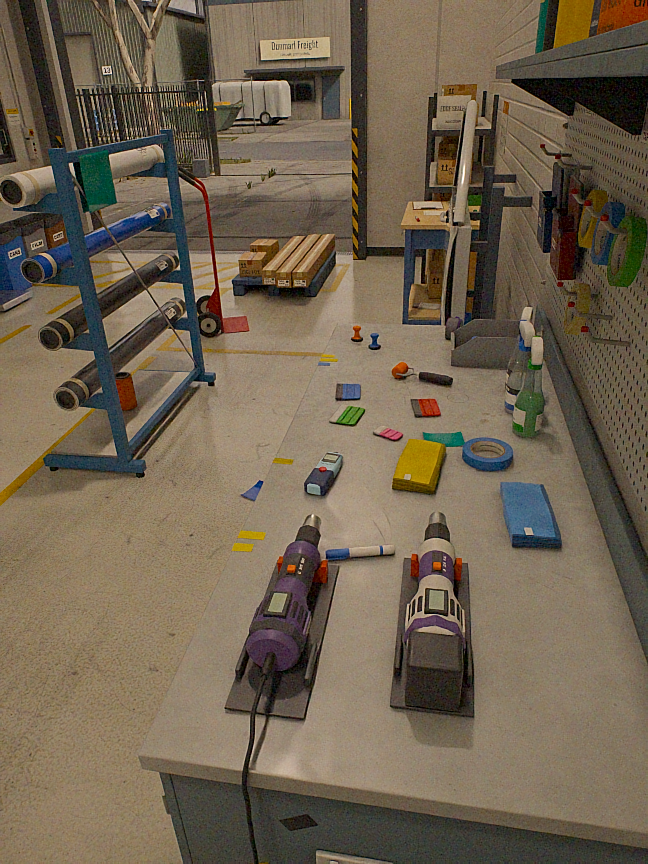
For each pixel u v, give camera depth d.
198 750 0.867
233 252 7.403
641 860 0.815
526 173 2.893
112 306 3.108
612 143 1.367
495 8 5.703
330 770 0.835
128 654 2.162
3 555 2.651
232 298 5.785
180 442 3.452
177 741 0.880
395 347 2.159
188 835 0.987
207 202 4.483
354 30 5.847
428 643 0.894
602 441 1.369
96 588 2.456
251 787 0.890
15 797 1.734
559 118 2.122
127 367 4.418
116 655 2.160
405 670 0.963
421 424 1.669
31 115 6.758
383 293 5.765
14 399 4.013
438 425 1.661
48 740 1.884
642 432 1.068
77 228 2.566
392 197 6.679
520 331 1.637
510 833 0.836
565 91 1.156
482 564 1.180
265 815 0.920
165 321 3.722
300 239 6.592
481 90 6.060
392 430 1.629
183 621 2.288
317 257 5.879
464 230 2.611
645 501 1.034
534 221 2.558
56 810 1.699
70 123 6.962
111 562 2.589
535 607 1.080
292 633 0.932
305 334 4.884
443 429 1.641
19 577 2.527
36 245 6.379
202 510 2.887
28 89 6.686
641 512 1.097
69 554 2.643
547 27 1.410
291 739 0.877
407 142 6.395
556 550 1.208
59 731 1.910
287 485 1.435
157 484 3.091
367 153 6.511
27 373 4.383
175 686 0.961
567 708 0.905
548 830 0.785
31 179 2.454
